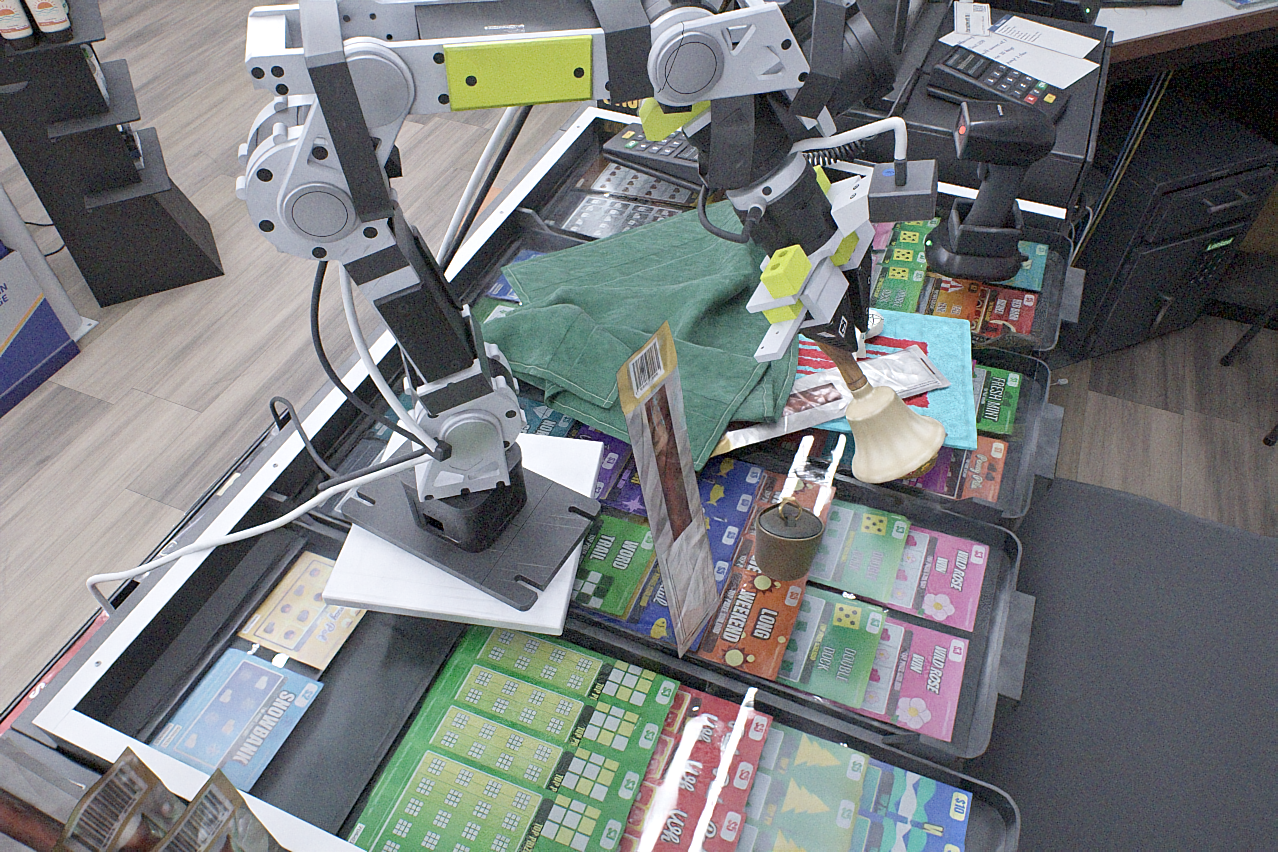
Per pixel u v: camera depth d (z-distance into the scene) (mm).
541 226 1222
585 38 517
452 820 724
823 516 913
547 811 723
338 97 500
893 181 614
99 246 2487
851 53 580
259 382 2406
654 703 781
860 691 791
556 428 992
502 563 805
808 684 800
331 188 539
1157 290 2321
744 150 599
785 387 965
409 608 788
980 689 810
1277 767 1708
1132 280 2243
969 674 820
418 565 816
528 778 743
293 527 908
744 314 1054
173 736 777
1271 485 2173
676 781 739
